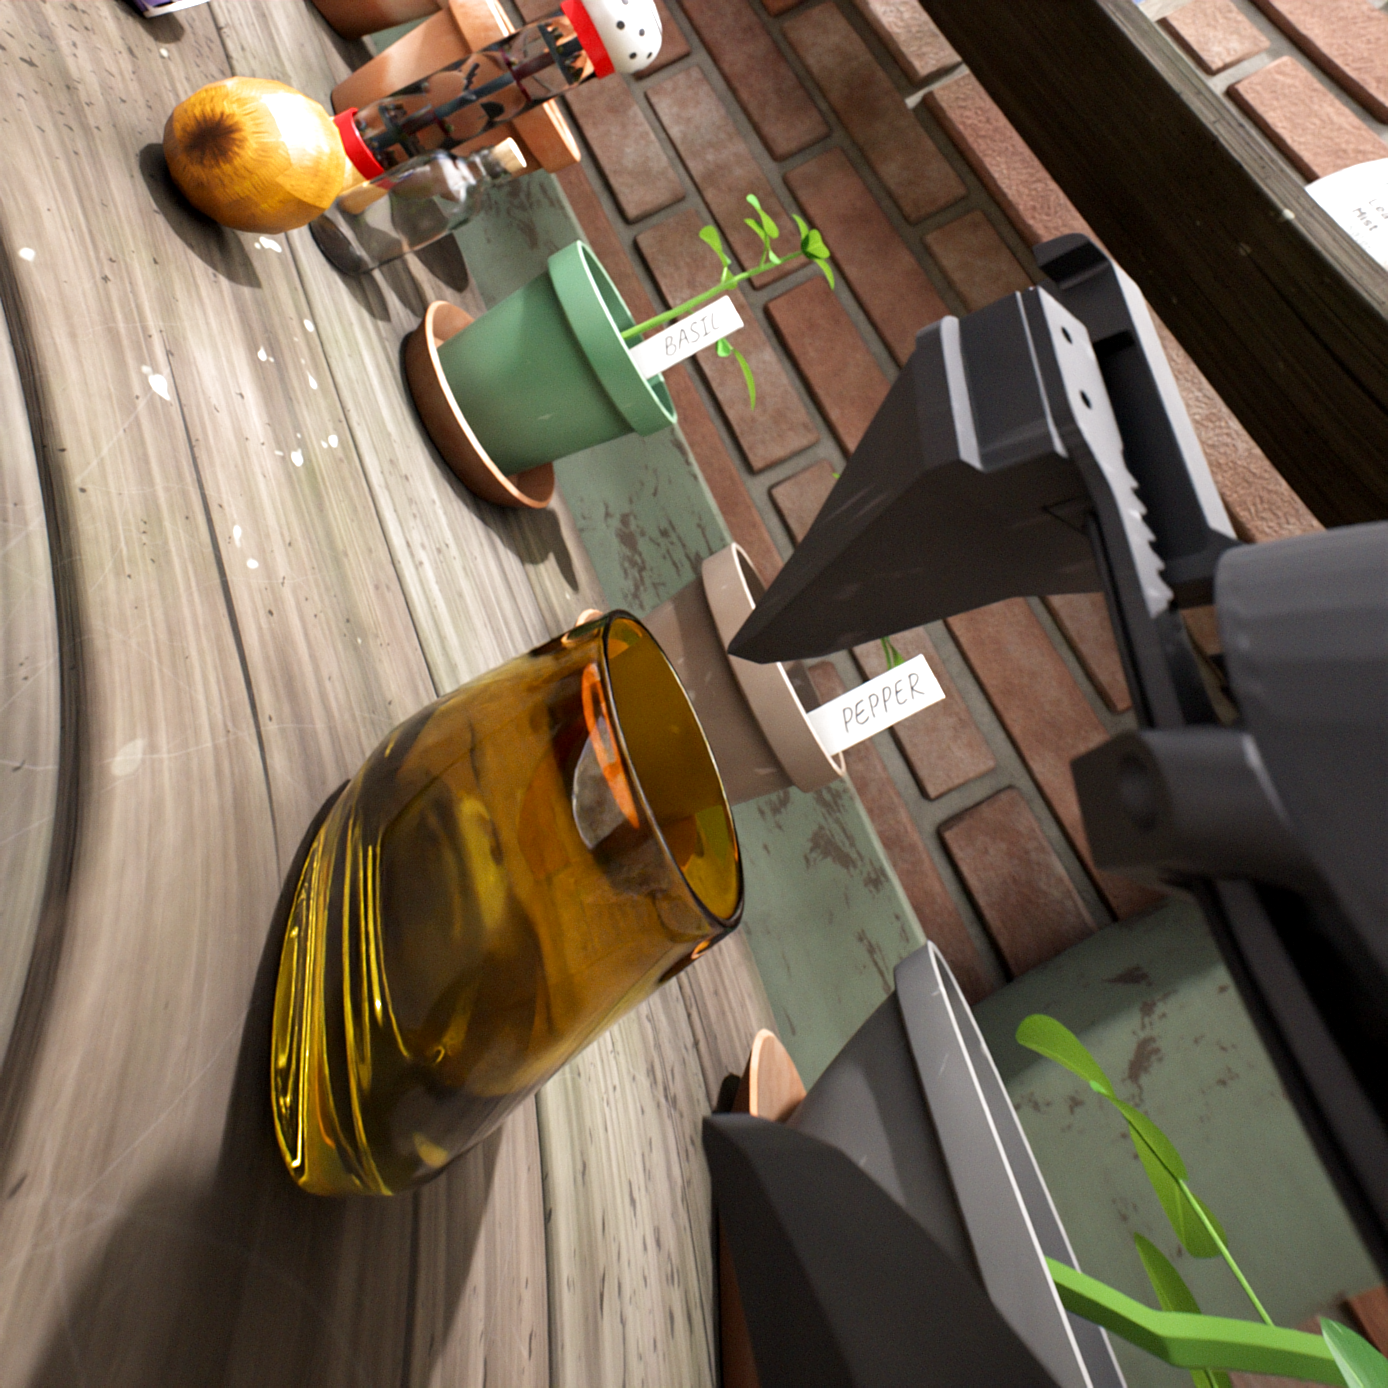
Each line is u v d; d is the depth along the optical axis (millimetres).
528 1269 214
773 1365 97
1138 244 544
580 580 465
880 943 430
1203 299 506
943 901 490
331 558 242
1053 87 546
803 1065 422
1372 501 460
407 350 379
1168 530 108
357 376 322
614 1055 268
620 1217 251
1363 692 67
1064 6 491
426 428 362
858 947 431
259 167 250
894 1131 291
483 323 387
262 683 191
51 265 198
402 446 329
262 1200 162
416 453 339
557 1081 237
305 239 341
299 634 212
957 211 636
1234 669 73
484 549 356
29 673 150
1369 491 458
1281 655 71
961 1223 275
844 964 430
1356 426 439
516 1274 211
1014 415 108
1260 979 74
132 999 149
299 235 337
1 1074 142
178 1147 152
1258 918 74
